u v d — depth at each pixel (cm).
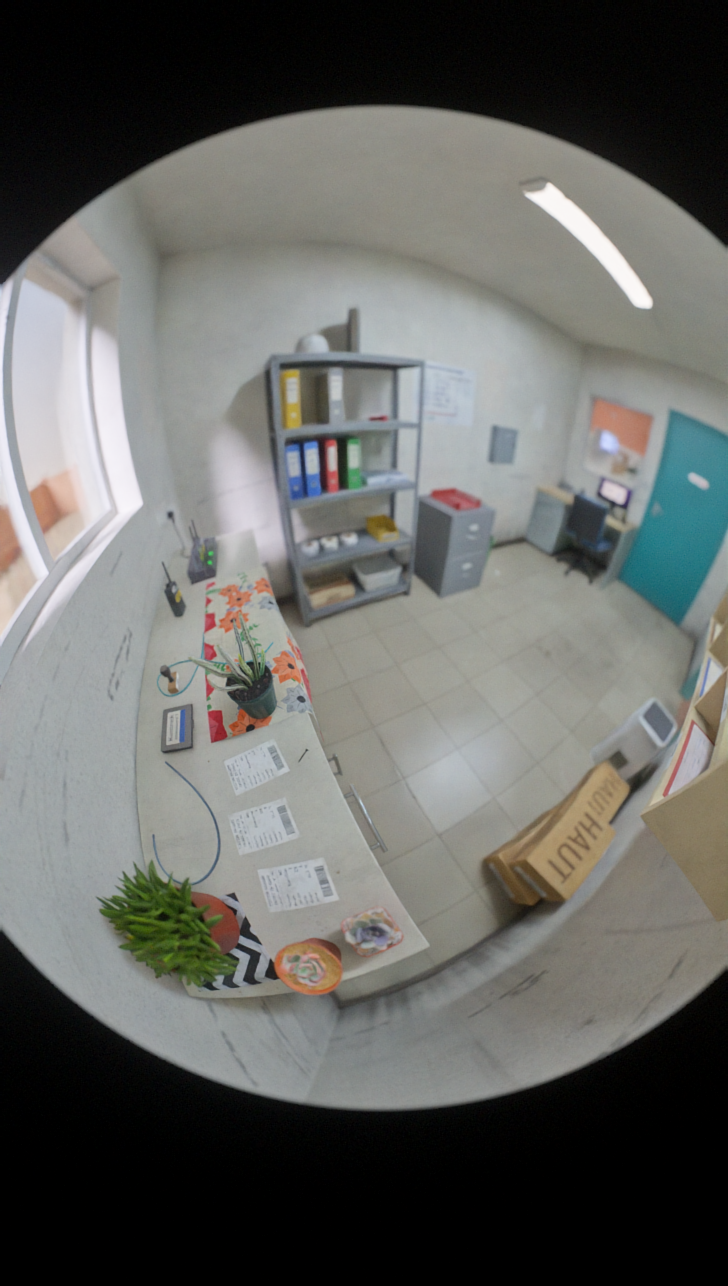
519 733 139.5
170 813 35.4
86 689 34.3
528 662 180.2
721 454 105.7
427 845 97.0
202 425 124.2
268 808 40.4
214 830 35.2
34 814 9.5
